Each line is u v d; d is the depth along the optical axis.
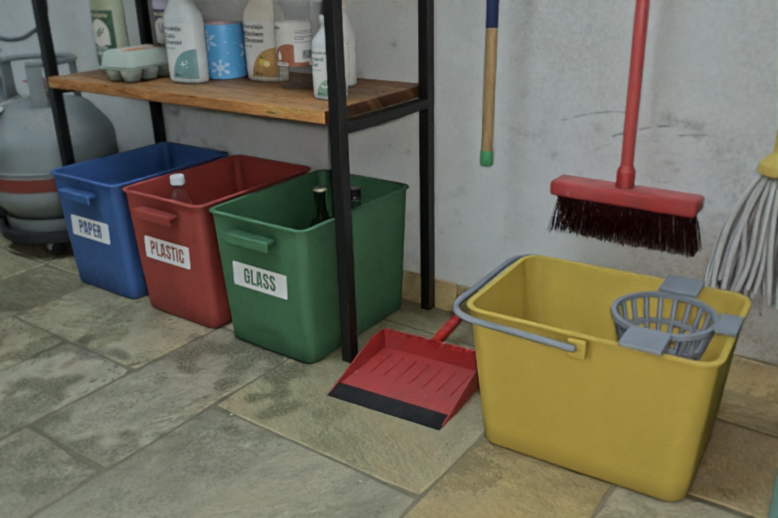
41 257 2.178
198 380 1.524
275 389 1.485
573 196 1.423
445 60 1.591
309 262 1.475
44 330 1.752
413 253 1.808
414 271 1.824
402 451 1.291
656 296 1.236
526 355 1.182
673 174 1.388
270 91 1.591
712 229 1.379
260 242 1.472
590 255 1.538
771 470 1.221
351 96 1.511
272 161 1.930
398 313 1.782
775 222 1.214
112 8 1.831
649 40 1.338
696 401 1.058
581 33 1.405
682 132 1.355
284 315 1.554
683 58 1.315
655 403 1.091
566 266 1.373
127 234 1.818
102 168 2.011
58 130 1.932
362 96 1.508
